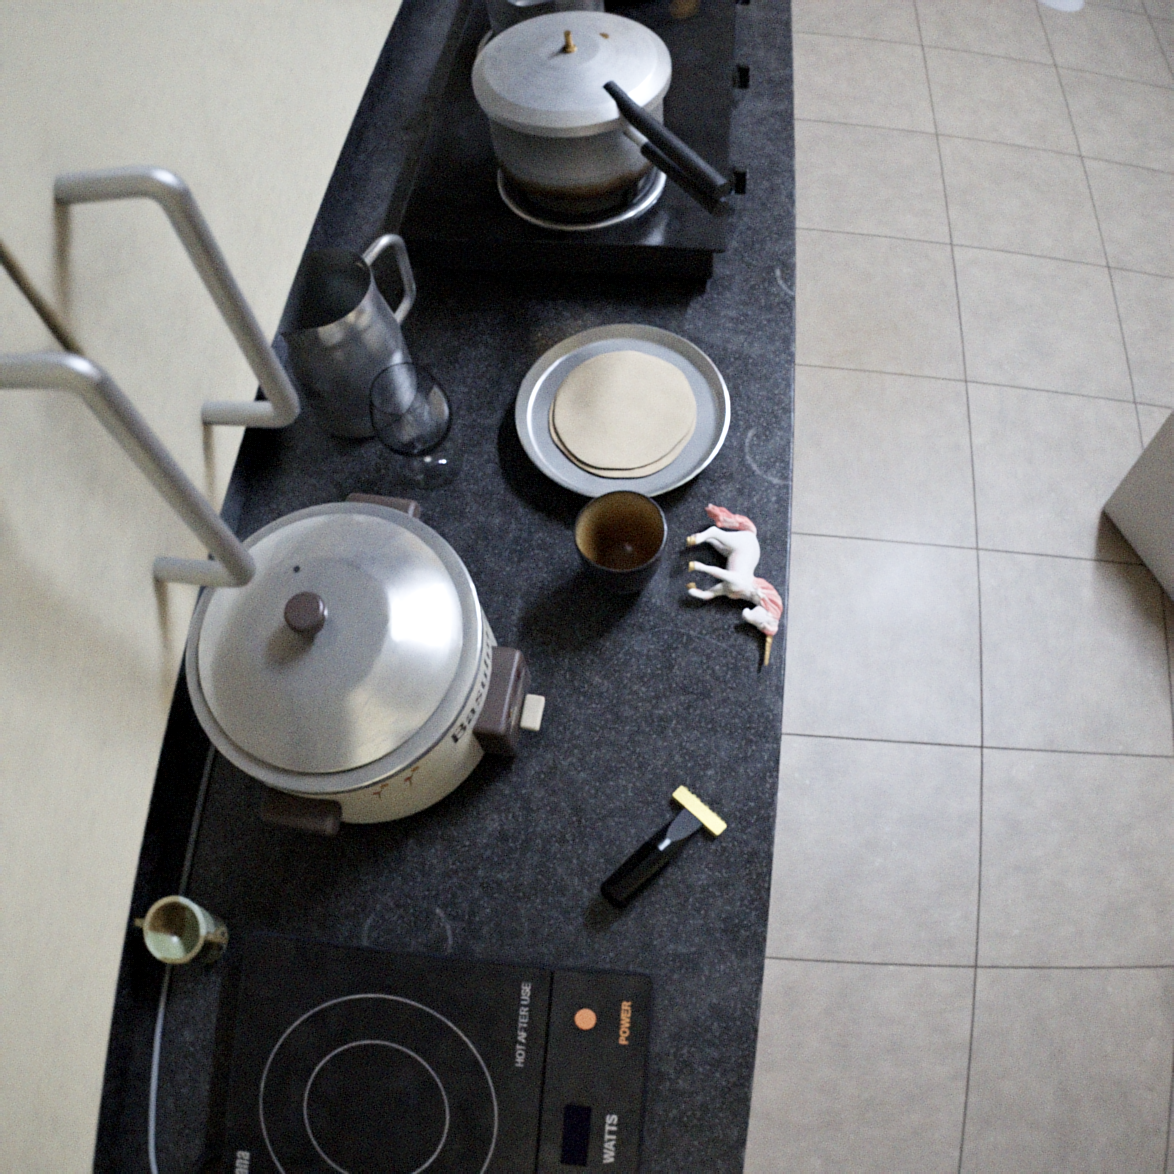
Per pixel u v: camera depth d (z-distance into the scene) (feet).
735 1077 2.765
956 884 5.615
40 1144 0.905
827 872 5.701
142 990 2.938
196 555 1.275
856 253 7.411
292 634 2.666
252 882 3.065
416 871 3.057
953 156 7.804
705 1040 2.814
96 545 1.033
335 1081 2.629
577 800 3.117
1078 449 6.663
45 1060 0.933
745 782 3.107
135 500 1.108
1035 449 6.679
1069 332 7.051
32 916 0.927
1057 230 7.450
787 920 5.611
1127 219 7.487
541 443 3.523
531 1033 2.663
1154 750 5.819
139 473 1.111
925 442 6.741
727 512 3.387
